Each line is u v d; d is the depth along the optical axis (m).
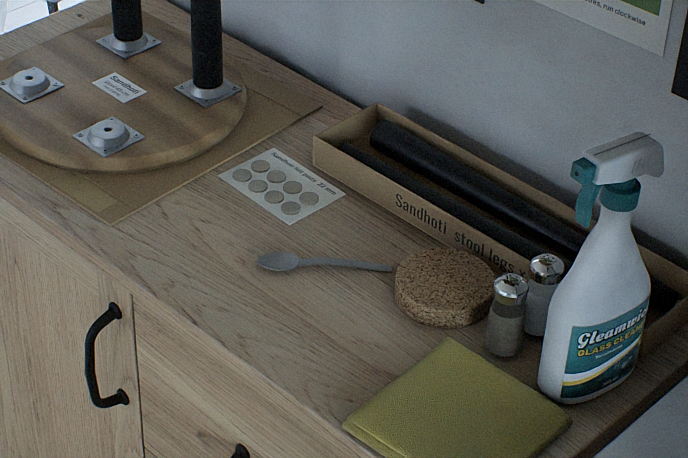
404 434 1.259
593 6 1.401
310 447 1.346
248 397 1.389
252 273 1.448
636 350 1.322
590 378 1.292
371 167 1.557
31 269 1.640
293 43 1.768
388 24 1.628
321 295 1.424
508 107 1.548
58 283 1.605
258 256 1.470
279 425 1.370
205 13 1.590
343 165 1.562
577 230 1.493
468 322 1.391
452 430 1.267
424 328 1.390
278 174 1.579
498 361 1.355
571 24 1.433
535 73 1.497
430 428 1.268
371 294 1.428
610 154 1.163
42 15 3.495
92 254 1.470
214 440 1.480
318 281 1.441
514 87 1.528
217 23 1.605
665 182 1.434
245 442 1.433
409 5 1.590
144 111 1.629
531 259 1.430
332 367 1.341
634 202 1.201
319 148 1.580
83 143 1.571
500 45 1.516
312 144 1.636
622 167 1.170
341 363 1.346
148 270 1.446
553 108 1.501
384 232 1.509
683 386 1.279
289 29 1.762
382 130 1.599
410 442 1.252
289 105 1.693
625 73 1.411
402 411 1.282
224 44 1.809
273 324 1.387
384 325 1.391
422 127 1.600
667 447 1.218
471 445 1.252
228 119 1.623
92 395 1.545
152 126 1.605
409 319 1.399
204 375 1.434
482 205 1.523
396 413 1.280
